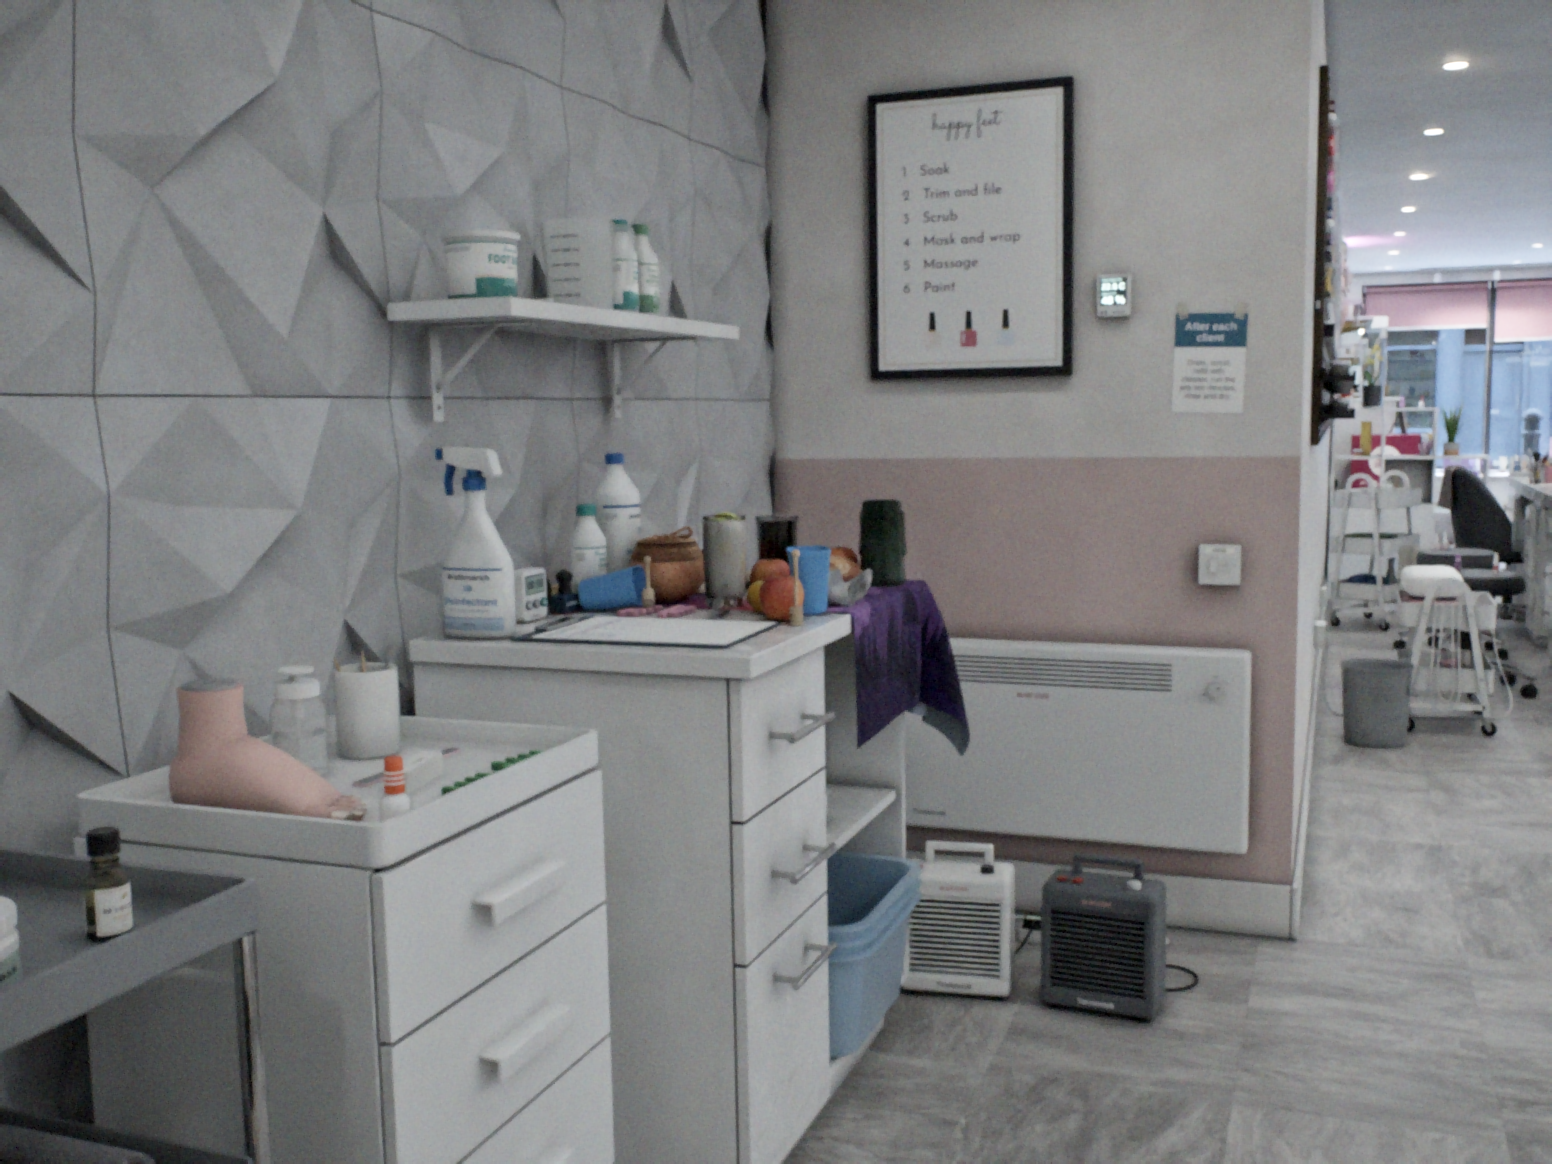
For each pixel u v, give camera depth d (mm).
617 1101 2036
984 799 3337
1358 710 4994
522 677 2014
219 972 1387
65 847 1572
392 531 2108
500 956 1498
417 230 2162
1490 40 4673
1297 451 3097
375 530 2052
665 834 1962
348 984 1335
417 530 2158
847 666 2710
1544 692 5876
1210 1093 2493
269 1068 1379
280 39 1842
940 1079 2562
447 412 2224
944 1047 2690
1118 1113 2427
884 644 2405
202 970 1394
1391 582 7705
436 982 1391
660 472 2883
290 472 1882
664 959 1985
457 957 1424
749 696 1929
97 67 1588
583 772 1678
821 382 3451
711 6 3089
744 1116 1970
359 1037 1337
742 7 3254
